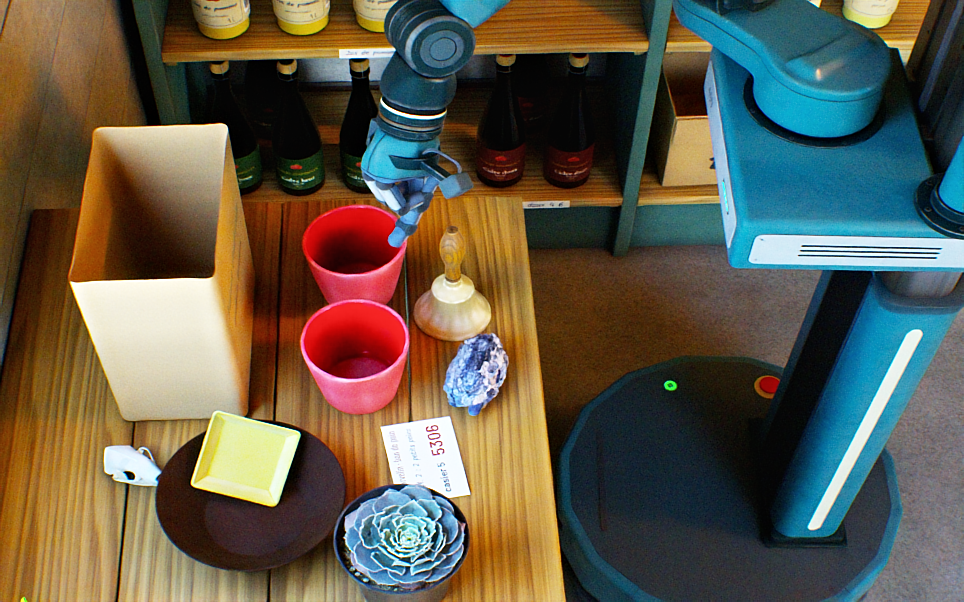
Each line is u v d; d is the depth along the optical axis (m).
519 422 1.441
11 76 1.543
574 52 2.246
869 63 1.350
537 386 1.470
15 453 1.401
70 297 1.532
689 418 2.207
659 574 2.031
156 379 1.363
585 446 2.170
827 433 1.803
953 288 1.552
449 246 1.409
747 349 2.593
